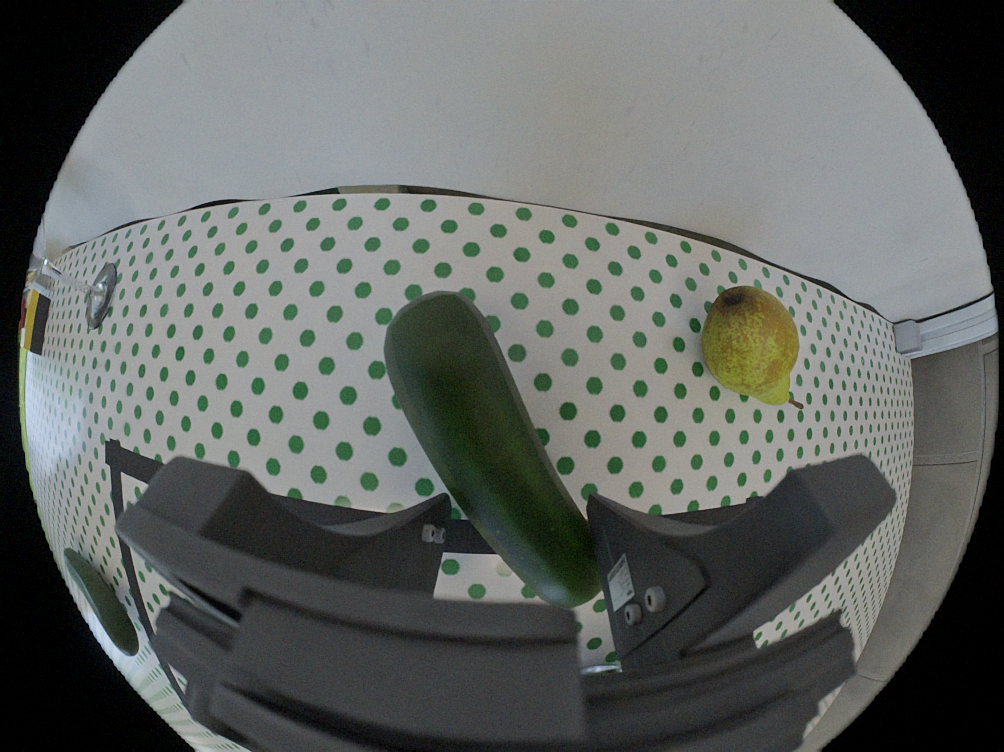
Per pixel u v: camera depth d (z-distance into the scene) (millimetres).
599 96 103
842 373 206
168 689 80
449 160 152
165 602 110
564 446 164
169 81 52
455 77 100
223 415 141
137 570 108
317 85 95
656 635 61
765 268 204
